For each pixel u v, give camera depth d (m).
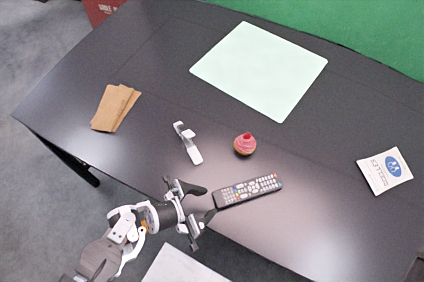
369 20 0.818
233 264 1.248
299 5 0.913
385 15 0.769
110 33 0.995
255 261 1.255
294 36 0.984
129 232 0.433
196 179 0.695
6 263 1.220
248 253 1.273
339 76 0.883
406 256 0.590
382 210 0.653
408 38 0.793
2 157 1.524
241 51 0.937
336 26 0.914
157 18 1.037
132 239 0.428
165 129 0.774
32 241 1.274
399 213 0.646
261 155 0.732
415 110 0.819
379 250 0.602
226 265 1.246
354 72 0.894
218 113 0.804
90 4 1.796
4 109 1.720
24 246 1.259
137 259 1.256
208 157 0.728
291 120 0.791
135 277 1.215
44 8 2.366
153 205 0.499
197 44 0.958
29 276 1.189
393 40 0.825
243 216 0.647
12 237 1.281
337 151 0.739
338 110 0.811
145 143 0.750
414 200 0.663
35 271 1.200
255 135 0.765
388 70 0.909
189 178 0.697
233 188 0.661
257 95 0.837
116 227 0.422
